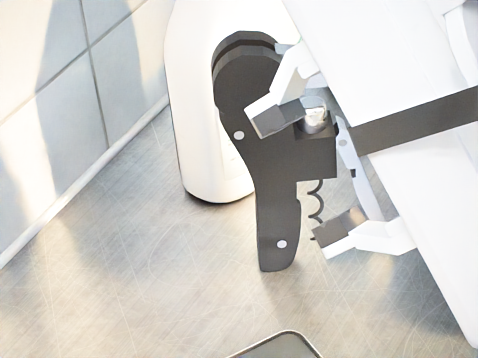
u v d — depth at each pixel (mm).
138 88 811
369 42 412
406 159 416
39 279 699
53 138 735
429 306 653
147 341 650
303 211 730
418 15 401
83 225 737
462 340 629
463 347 625
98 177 776
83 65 742
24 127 704
